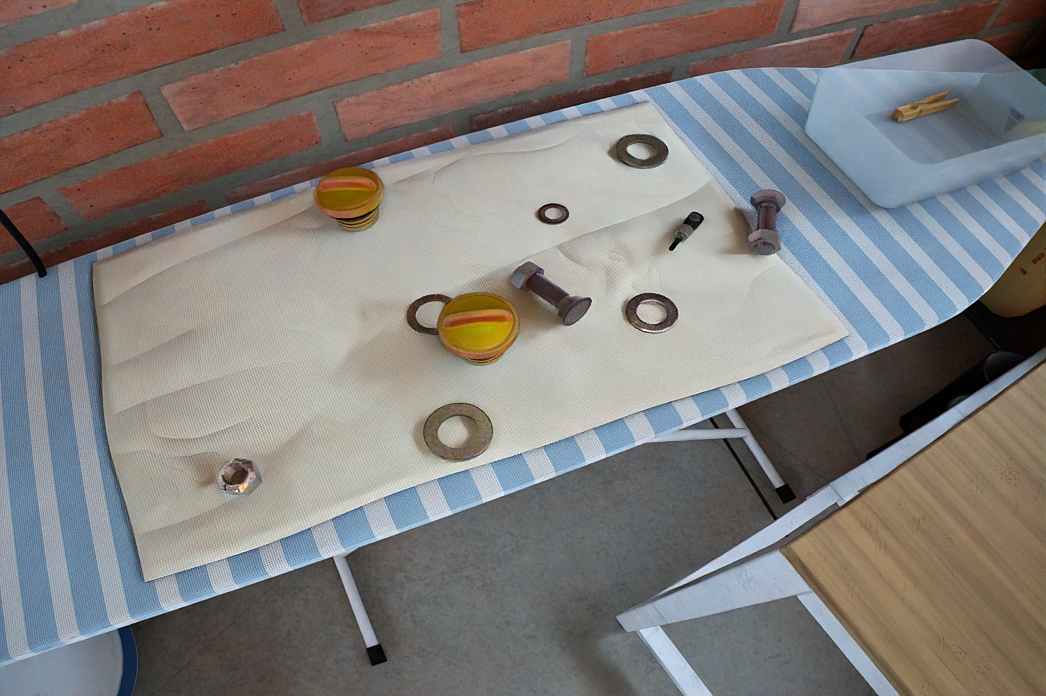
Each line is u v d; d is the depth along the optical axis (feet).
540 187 1.750
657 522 4.064
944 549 1.256
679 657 3.264
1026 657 1.142
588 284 1.590
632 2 1.980
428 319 1.557
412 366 1.497
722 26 2.208
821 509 3.612
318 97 1.911
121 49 1.525
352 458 1.389
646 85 2.360
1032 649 1.148
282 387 1.483
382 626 3.813
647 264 1.614
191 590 1.268
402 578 3.952
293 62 1.760
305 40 1.719
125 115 1.696
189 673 3.691
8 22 1.355
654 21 2.094
